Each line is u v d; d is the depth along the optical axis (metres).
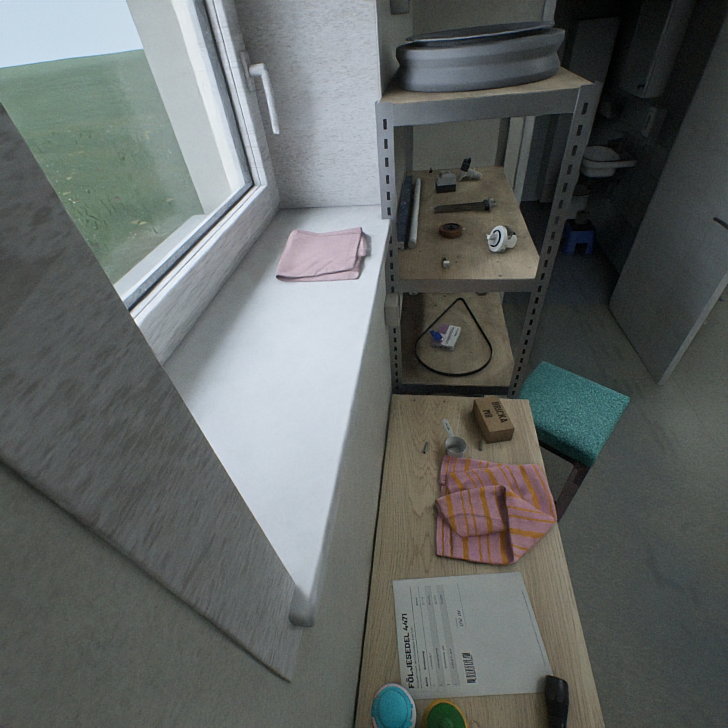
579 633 0.789
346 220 0.990
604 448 2.151
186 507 0.192
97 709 0.147
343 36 0.816
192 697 0.209
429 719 0.586
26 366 0.114
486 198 1.462
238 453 0.481
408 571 0.906
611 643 1.517
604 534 1.817
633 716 1.361
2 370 0.107
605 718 1.364
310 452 0.472
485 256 1.138
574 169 0.836
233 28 0.769
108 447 0.144
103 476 0.142
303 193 1.056
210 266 0.709
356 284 0.752
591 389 1.636
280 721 0.344
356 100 0.891
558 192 0.872
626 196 3.306
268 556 0.297
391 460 1.133
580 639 0.782
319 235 0.895
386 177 0.902
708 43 2.375
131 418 0.155
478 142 2.421
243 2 0.802
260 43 0.845
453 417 1.228
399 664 0.779
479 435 1.168
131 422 0.155
